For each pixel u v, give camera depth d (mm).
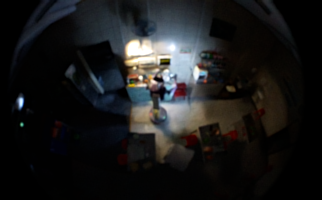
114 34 1646
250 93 3160
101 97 3364
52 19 409
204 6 1115
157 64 2479
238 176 1365
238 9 888
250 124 1765
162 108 2789
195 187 1544
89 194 1148
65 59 1800
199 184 1585
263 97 2199
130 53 2091
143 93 2781
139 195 1470
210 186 1460
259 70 2372
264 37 1137
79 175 1530
